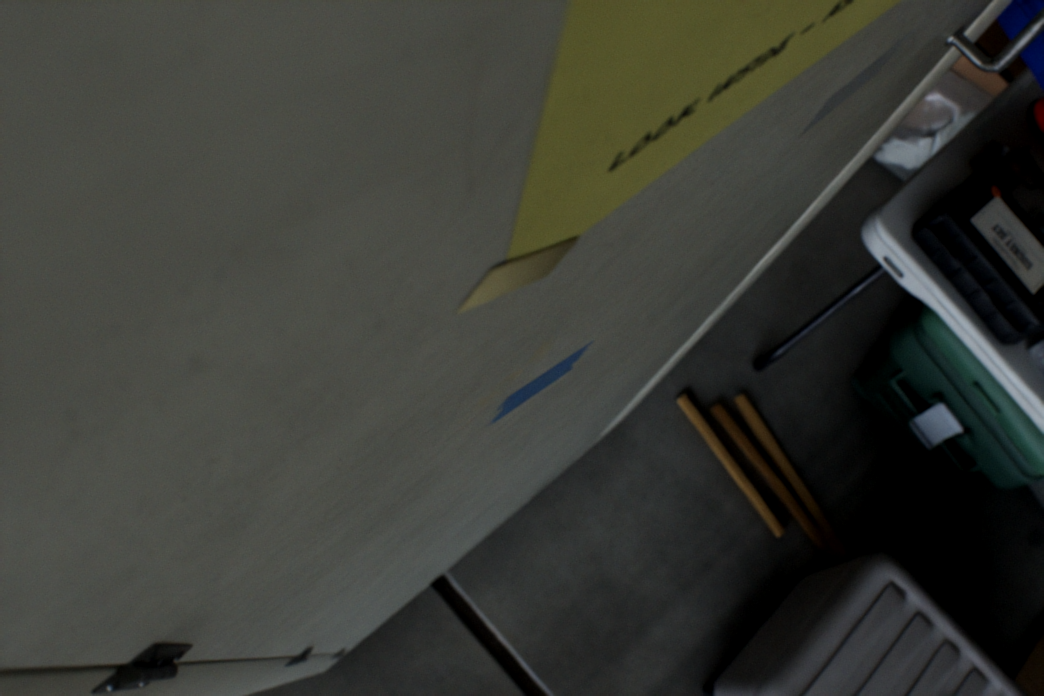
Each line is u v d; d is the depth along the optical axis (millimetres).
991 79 2057
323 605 611
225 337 144
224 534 247
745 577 1880
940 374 1733
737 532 1914
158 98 85
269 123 104
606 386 830
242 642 464
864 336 2159
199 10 79
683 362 2040
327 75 104
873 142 802
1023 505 2072
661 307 610
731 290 1026
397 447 332
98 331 112
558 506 1864
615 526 1871
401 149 136
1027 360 1336
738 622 1841
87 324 108
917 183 1422
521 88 149
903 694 1469
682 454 1957
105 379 123
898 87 573
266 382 175
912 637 1506
